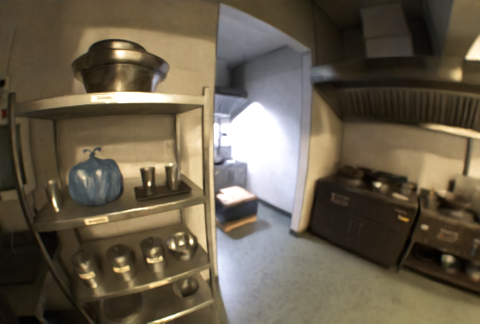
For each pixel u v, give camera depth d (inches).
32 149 19.42
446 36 18.81
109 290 19.01
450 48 21.89
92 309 27.41
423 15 35.69
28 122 17.40
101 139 30.14
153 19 29.95
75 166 18.28
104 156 31.17
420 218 43.40
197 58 39.53
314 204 93.29
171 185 27.89
